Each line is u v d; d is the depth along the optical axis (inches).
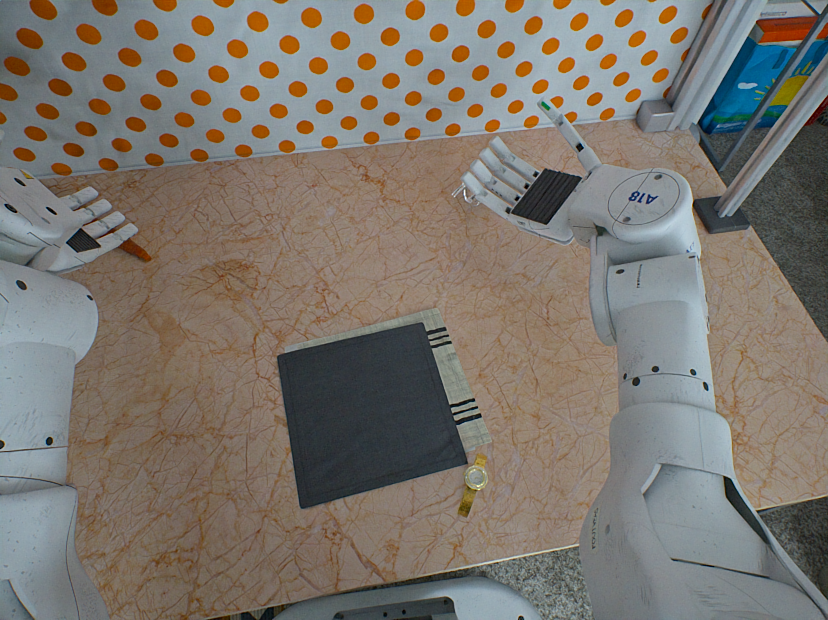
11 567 12.81
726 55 30.19
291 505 21.89
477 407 24.27
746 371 25.65
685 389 16.80
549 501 22.25
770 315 27.36
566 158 32.97
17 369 13.93
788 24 71.11
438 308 27.04
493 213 30.46
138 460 22.67
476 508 22.02
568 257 28.96
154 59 26.15
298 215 29.99
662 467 15.84
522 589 48.98
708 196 31.62
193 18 24.85
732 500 16.48
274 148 32.00
